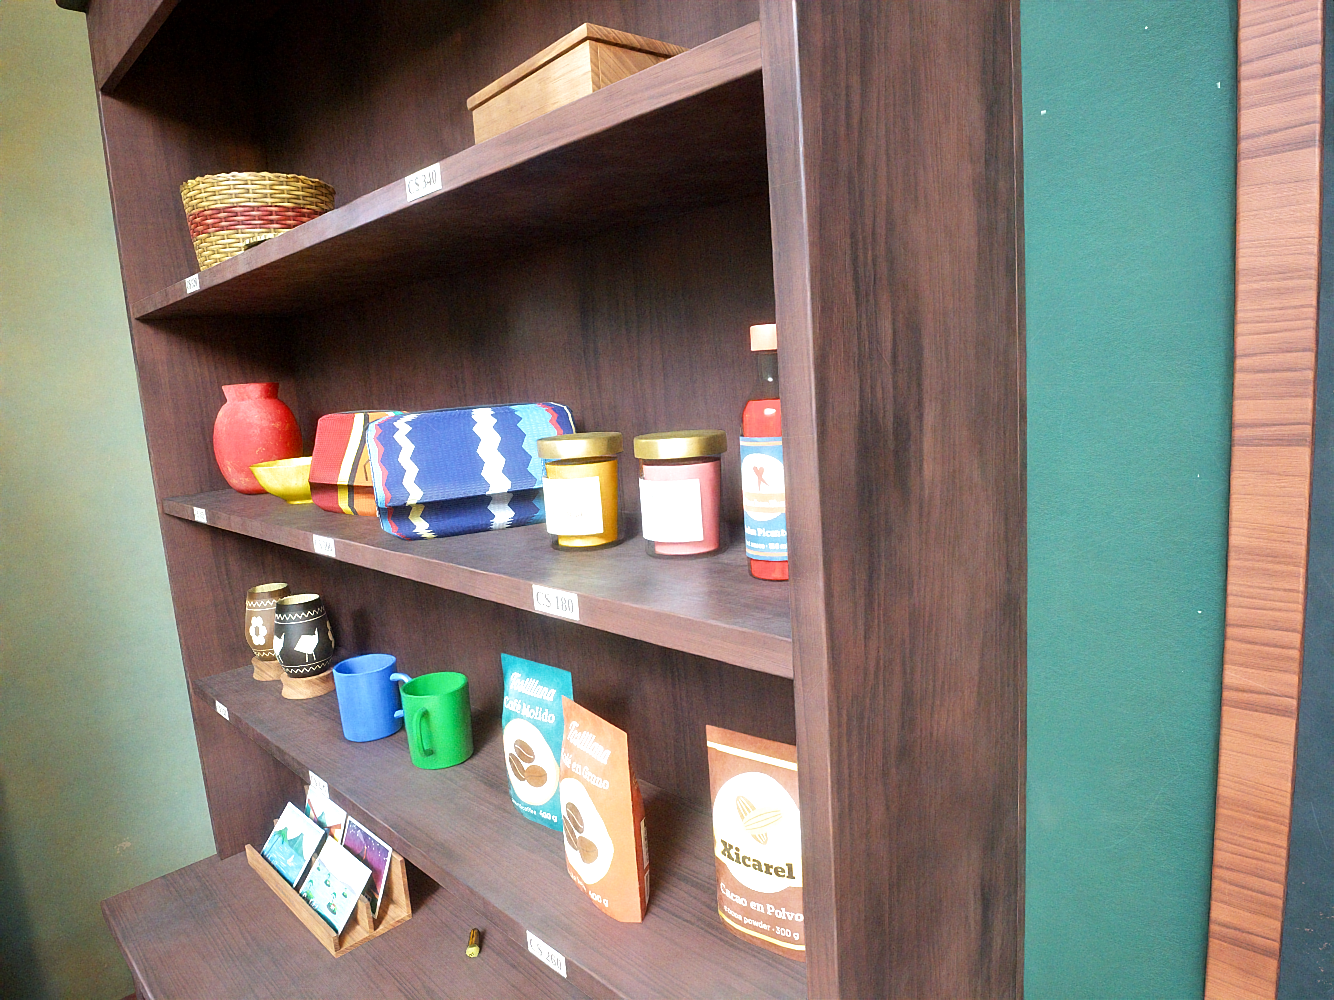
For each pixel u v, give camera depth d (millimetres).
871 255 430
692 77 427
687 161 566
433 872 806
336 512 1022
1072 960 623
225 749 1413
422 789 947
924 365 476
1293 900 498
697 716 856
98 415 2100
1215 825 516
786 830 614
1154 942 577
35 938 2057
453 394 1093
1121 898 590
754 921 639
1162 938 573
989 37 514
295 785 1503
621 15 778
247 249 907
